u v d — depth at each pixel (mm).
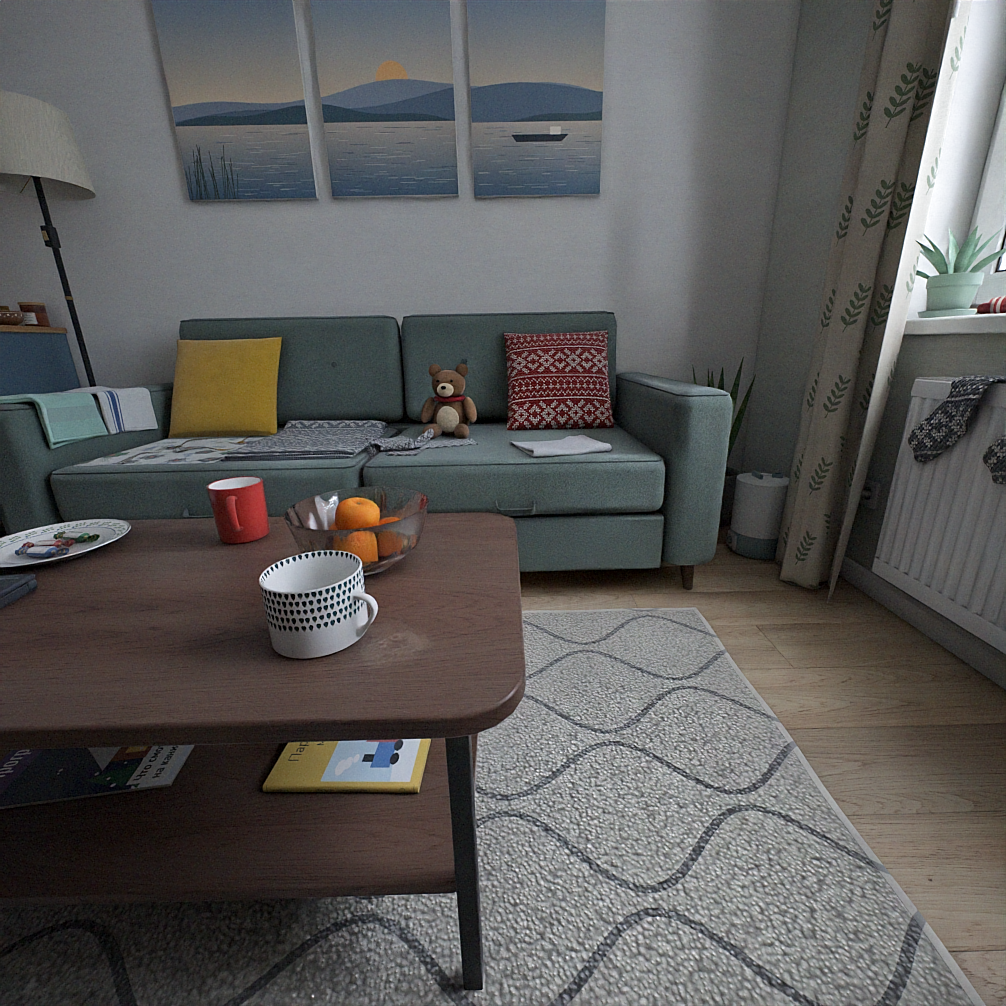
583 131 1871
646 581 1615
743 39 1816
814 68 1717
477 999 588
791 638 1292
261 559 752
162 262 2014
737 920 662
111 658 517
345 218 1975
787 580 1552
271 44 1775
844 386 1325
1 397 1384
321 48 1781
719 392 1323
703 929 653
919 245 1198
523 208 1974
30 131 1618
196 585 673
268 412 1802
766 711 1025
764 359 2091
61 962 631
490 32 1774
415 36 1774
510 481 1367
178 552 784
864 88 1244
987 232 1300
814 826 782
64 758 733
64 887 561
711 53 1828
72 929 667
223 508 786
